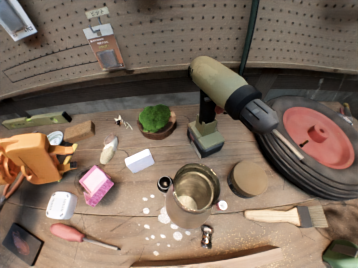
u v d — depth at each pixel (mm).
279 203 275
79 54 318
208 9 247
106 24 244
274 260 181
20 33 225
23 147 193
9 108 494
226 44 309
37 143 207
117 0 230
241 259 192
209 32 287
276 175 317
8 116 538
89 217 292
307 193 277
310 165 244
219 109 246
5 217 286
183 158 375
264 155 357
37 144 206
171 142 413
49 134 453
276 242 227
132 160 313
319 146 299
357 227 209
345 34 243
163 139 423
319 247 203
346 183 206
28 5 204
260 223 256
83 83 430
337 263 165
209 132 340
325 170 230
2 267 215
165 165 366
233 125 436
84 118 526
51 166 269
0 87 365
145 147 412
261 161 347
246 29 276
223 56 335
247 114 166
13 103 472
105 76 373
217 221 270
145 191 325
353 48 267
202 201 221
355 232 204
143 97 493
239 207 282
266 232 243
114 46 286
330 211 239
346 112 410
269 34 279
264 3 225
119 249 238
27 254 226
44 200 321
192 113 488
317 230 223
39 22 238
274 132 151
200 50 324
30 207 308
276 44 297
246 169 289
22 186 349
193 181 183
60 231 250
